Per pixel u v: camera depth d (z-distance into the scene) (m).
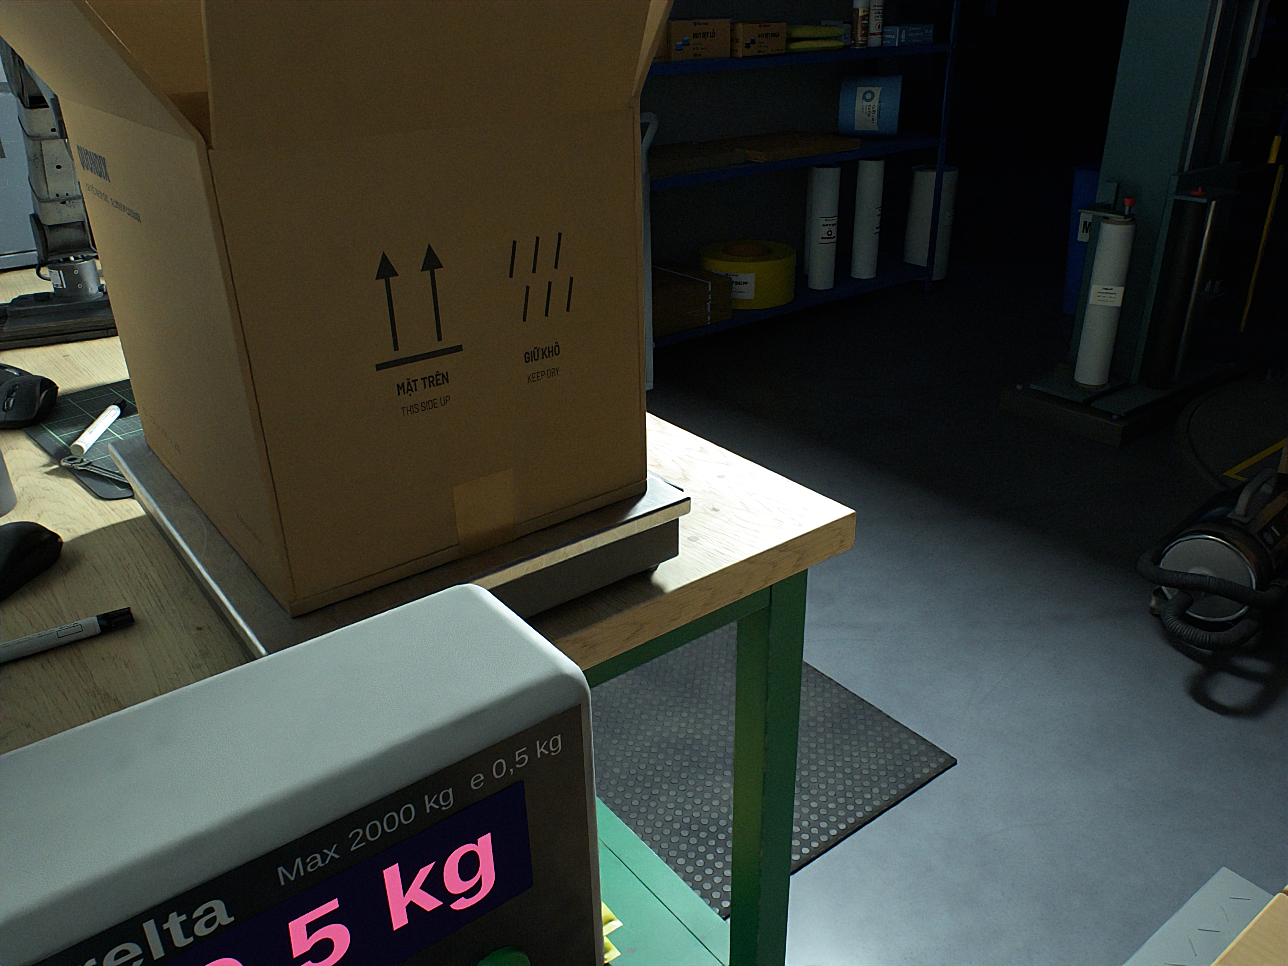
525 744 0.346
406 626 0.383
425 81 0.607
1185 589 2.066
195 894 0.287
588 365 0.768
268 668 0.361
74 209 1.445
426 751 0.325
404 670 0.358
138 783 0.309
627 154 0.725
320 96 0.576
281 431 0.639
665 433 1.150
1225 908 1.471
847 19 4.314
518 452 0.756
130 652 0.788
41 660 0.781
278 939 0.309
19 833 0.292
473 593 0.403
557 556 0.775
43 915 0.268
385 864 0.325
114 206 0.769
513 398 0.737
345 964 0.329
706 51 3.582
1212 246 3.281
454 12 0.589
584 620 0.815
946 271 4.885
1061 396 3.234
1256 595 2.012
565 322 0.742
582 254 0.731
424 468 0.711
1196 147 3.111
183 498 0.857
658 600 0.845
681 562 0.894
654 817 1.773
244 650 0.754
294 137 0.583
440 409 0.703
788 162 3.892
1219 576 2.100
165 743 0.326
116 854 0.284
